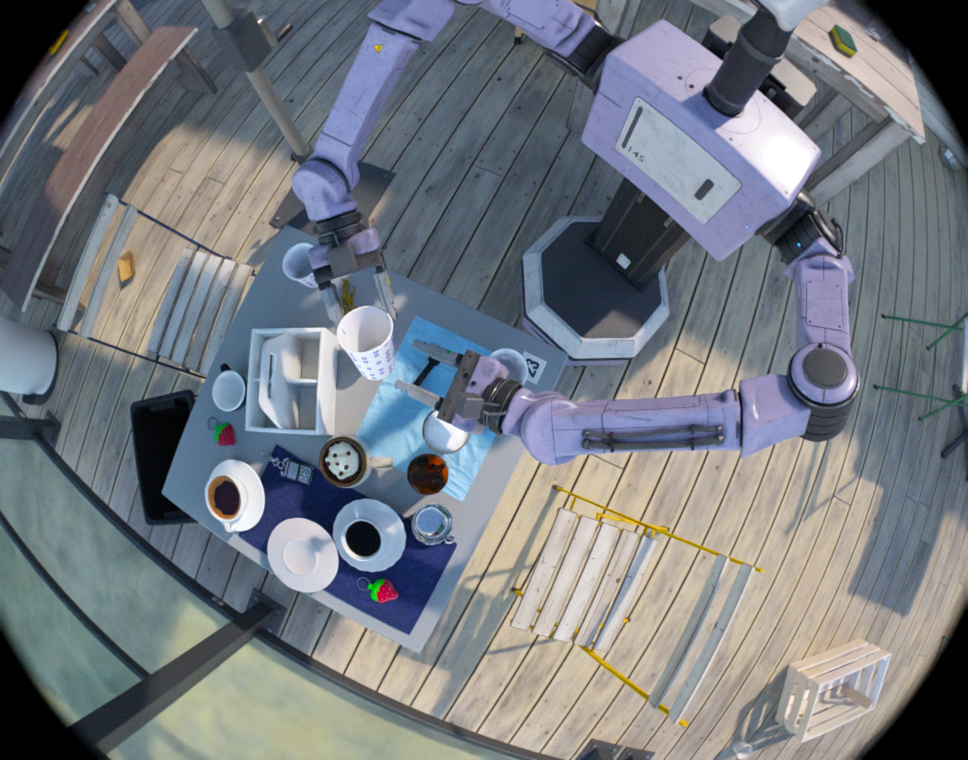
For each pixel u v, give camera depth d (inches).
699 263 69.02
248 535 36.06
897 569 61.49
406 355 37.96
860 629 60.27
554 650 62.03
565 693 60.96
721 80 19.25
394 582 35.59
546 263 58.82
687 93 21.21
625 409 20.38
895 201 71.27
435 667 61.82
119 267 68.67
